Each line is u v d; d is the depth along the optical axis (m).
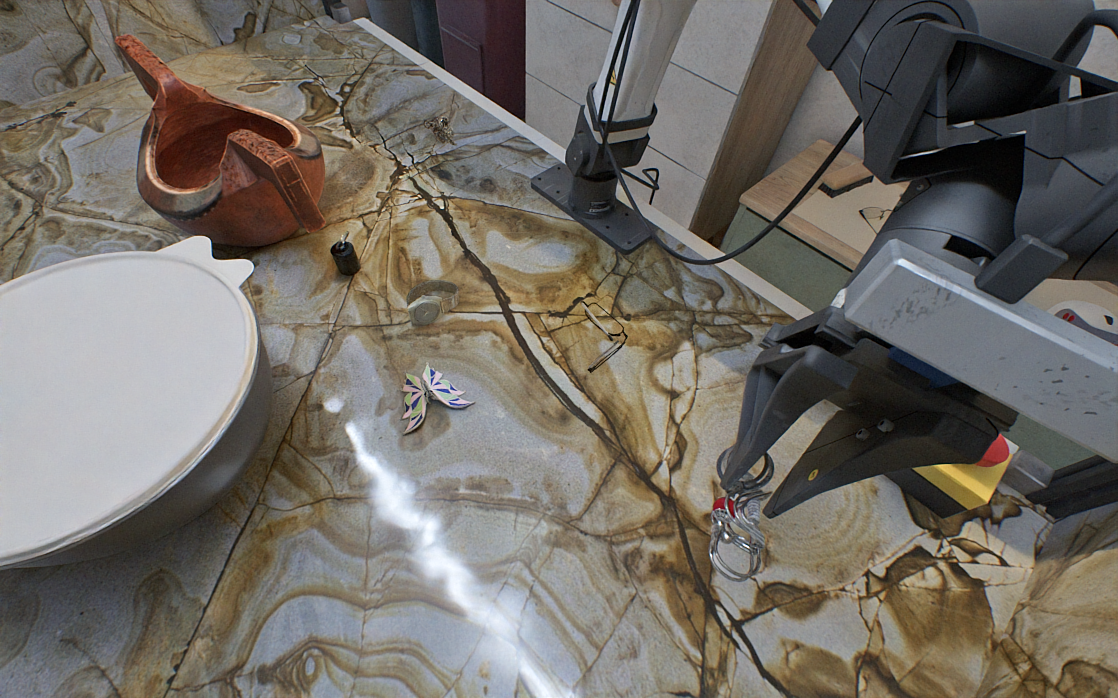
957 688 0.383
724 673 0.383
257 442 0.393
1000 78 0.199
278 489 0.453
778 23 0.913
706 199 1.239
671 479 0.471
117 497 0.299
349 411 0.501
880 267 0.156
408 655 0.383
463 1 1.472
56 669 0.370
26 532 0.286
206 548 0.422
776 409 0.239
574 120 1.385
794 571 0.428
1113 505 0.414
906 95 0.206
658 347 0.560
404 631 0.392
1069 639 0.350
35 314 0.375
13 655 0.374
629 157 0.576
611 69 0.444
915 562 0.435
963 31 0.185
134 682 0.367
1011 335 0.142
